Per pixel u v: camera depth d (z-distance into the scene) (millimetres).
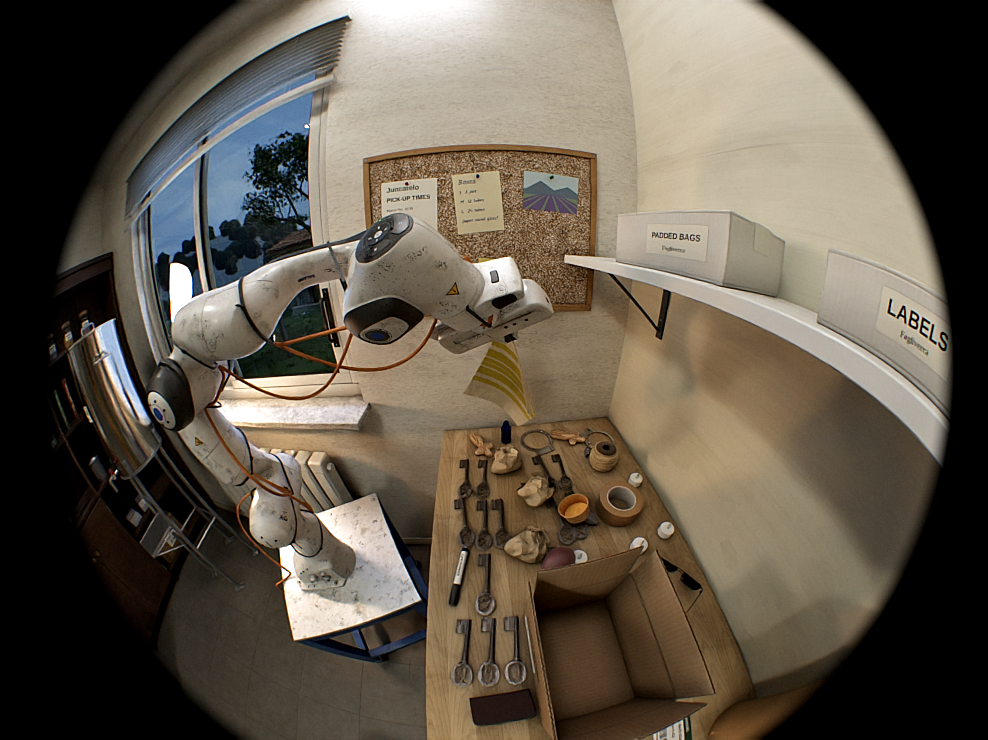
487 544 509
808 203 147
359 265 229
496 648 299
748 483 318
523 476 692
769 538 235
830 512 131
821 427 182
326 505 913
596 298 731
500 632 329
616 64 378
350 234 583
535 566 456
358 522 715
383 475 988
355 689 455
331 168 486
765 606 175
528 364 811
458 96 438
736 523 324
